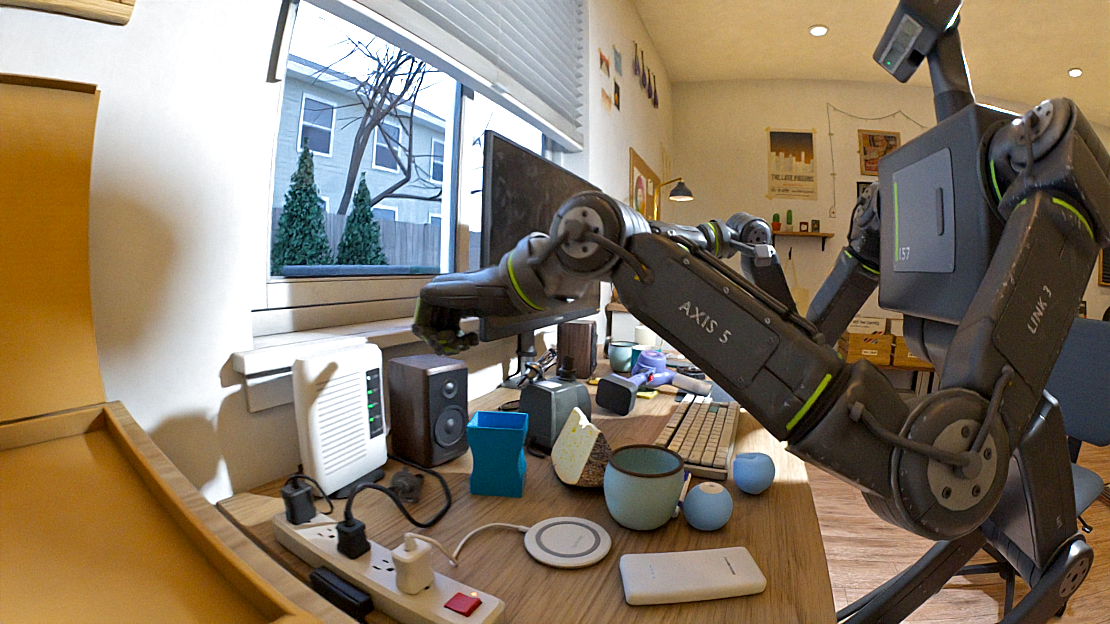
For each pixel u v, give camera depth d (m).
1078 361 0.714
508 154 0.667
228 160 0.454
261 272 0.615
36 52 0.187
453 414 0.636
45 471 0.155
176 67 0.358
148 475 0.179
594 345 1.202
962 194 0.315
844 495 1.692
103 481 0.175
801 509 0.472
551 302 0.349
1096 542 0.598
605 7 1.771
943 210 0.356
